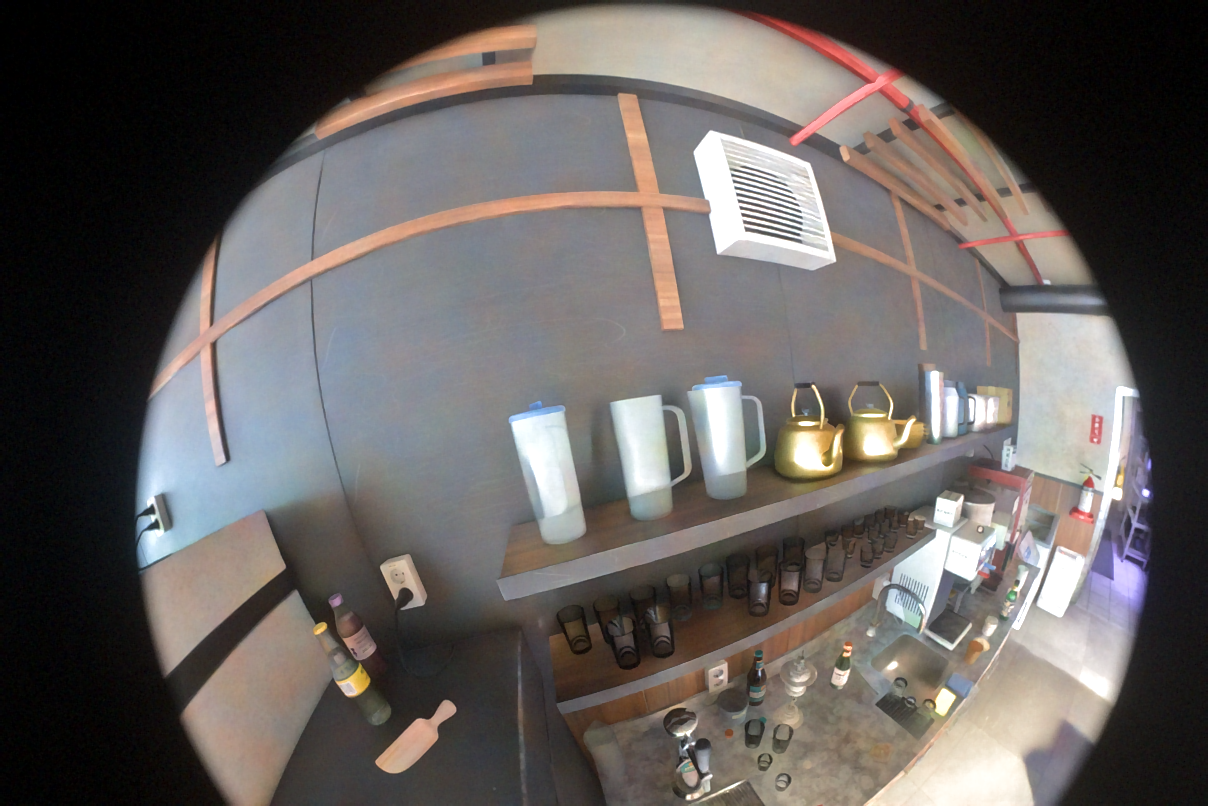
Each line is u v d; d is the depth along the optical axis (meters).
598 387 0.649
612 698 0.595
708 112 0.470
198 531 0.347
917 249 0.817
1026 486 0.952
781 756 0.791
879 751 0.685
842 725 0.825
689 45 0.242
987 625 0.878
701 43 0.233
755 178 0.497
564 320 0.585
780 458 0.696
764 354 0.743
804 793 0.651
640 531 0.542
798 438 0.647
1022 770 0.645
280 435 0.428
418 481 0.581
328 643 0.579
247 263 0.244
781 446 0.692
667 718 0.645
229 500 0.390
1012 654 1.353
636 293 0.610
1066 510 1.374
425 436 0.562
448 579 0.657
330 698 0.435
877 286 0.799
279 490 0.455
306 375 0.422
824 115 0.393
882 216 0.724
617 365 0.647
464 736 0.400
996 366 1.307
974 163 0.313
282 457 0.442
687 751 0.596
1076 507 1.261
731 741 0.889
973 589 1.132
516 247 0.503
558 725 0.691
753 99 0.422
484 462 0.619
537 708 0.565
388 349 0.483
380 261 0.411
